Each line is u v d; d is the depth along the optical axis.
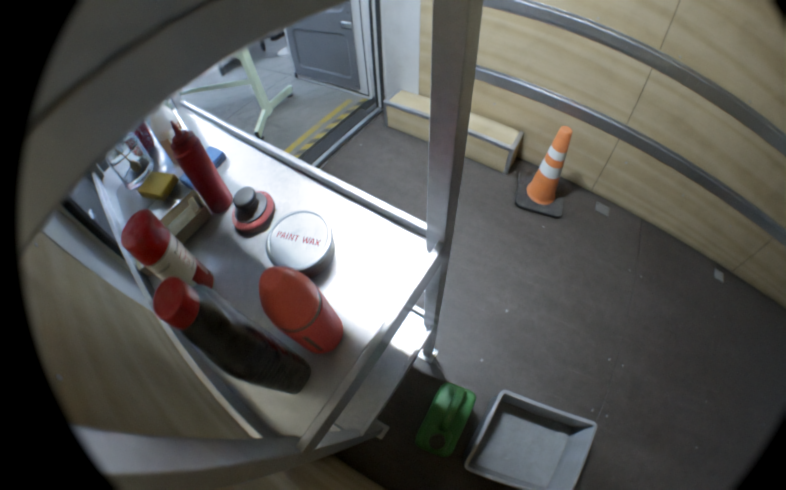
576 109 1.349
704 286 1.264
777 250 0.985
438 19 0.199
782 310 1.092
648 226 1.514
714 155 1.018
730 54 0.690
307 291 0.279
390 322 0.365
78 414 0.166
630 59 1.018
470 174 1.701
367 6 1.556
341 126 1.956
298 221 0.452
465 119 0.281
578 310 1.236
